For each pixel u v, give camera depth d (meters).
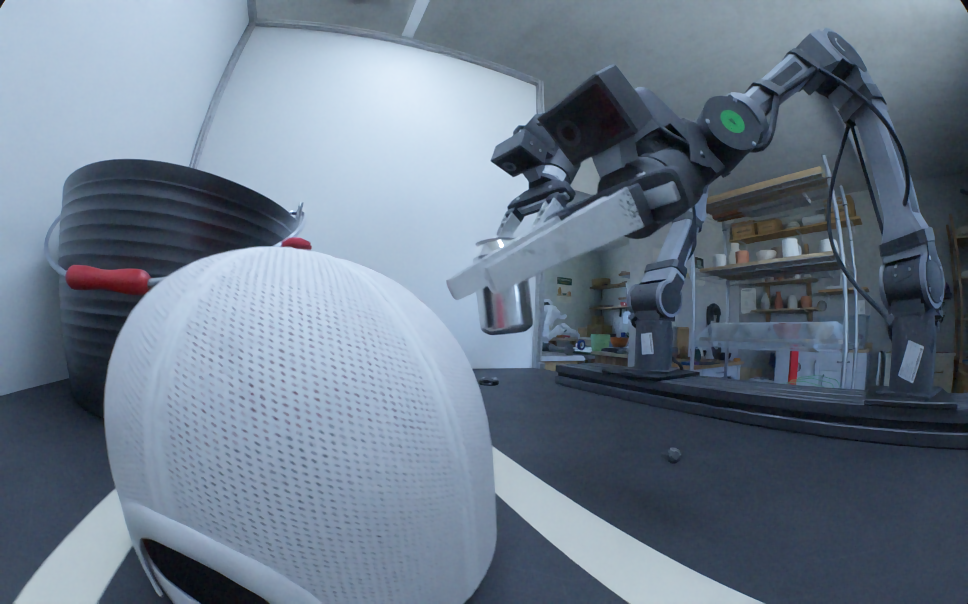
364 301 0.104
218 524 0.054
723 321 3.220
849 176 1.715
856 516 0.091
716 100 0.211
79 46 0.105
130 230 0.175
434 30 1.330
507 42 1.411
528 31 1.319
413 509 0.084
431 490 0.090
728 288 1.850
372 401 0.084
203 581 0.075
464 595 0.099
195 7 0.327
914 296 0.154
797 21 0.714
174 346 0.062
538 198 0.458
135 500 0.051
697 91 1.521
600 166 0.221
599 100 0.183
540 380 0.737
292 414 0.069
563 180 0.463
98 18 0.109
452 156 0.898
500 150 0.450
